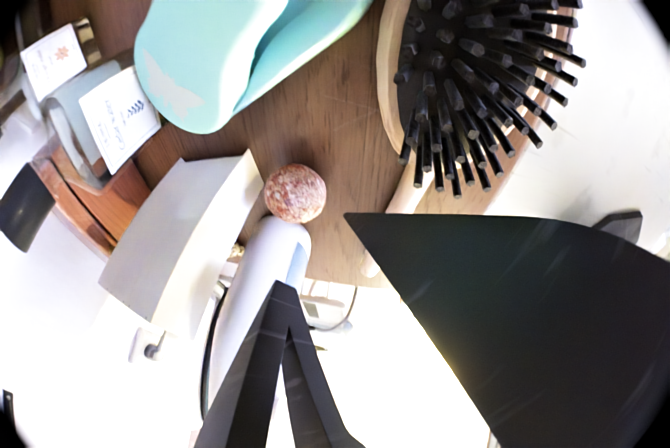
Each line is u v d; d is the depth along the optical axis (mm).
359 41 64
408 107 67
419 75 57
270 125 101
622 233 94
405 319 1353
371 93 81
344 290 1504
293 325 67
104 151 54
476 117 59
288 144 109
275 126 101
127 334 249
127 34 53
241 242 208
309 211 105
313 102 88
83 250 176
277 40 54
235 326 106
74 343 129
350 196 132
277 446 822
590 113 57
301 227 158
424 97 57
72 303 145
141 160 135
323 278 238
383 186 121
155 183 157
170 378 341
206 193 94
